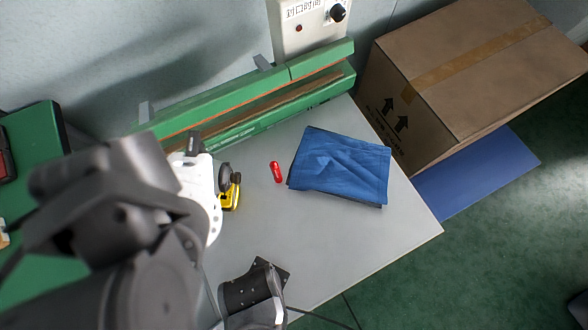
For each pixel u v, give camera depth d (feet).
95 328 0.272
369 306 3.655
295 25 1.423
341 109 1.952
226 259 1.604
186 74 2.240
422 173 3.823
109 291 0.301
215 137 1.693
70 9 1.458
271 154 1.836
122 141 0.451
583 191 4.164
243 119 1.705
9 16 1.359
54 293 0.319
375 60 2.847
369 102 3.397
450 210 3.635
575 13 3.455
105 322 0.279
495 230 3.979
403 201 1.710
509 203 4.116
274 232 1.655
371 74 3.047
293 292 1.536
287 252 1.613
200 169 0.782
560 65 2.570
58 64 1.677
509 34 2.705
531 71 2.551
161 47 1.915
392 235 1.638
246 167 1.806
